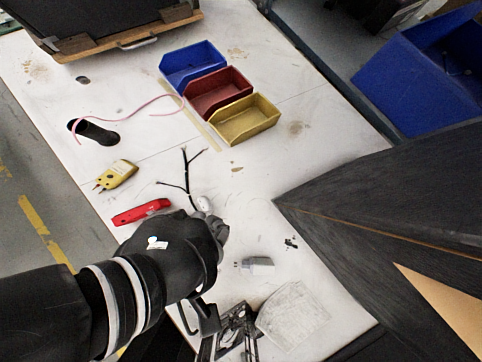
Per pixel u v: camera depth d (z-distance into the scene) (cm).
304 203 24.6
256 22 56.5
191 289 12.5
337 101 52.9
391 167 21.8
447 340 14.6
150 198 44.6
